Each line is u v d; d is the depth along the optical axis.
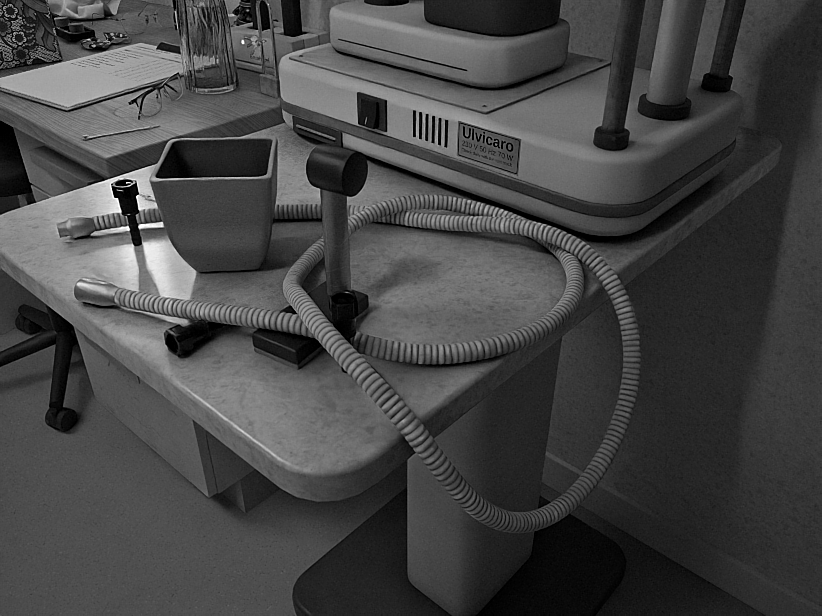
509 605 1.178
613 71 0.568
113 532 1.345
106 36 1.369
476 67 0.702
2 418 1.599
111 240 0.641
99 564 1.286
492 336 0.524
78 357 1.782
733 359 1.068
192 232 0.556
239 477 1.330
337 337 0.451
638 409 1.225
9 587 1.247
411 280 0.587
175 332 0.497
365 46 0.786
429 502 1.065
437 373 0.488
